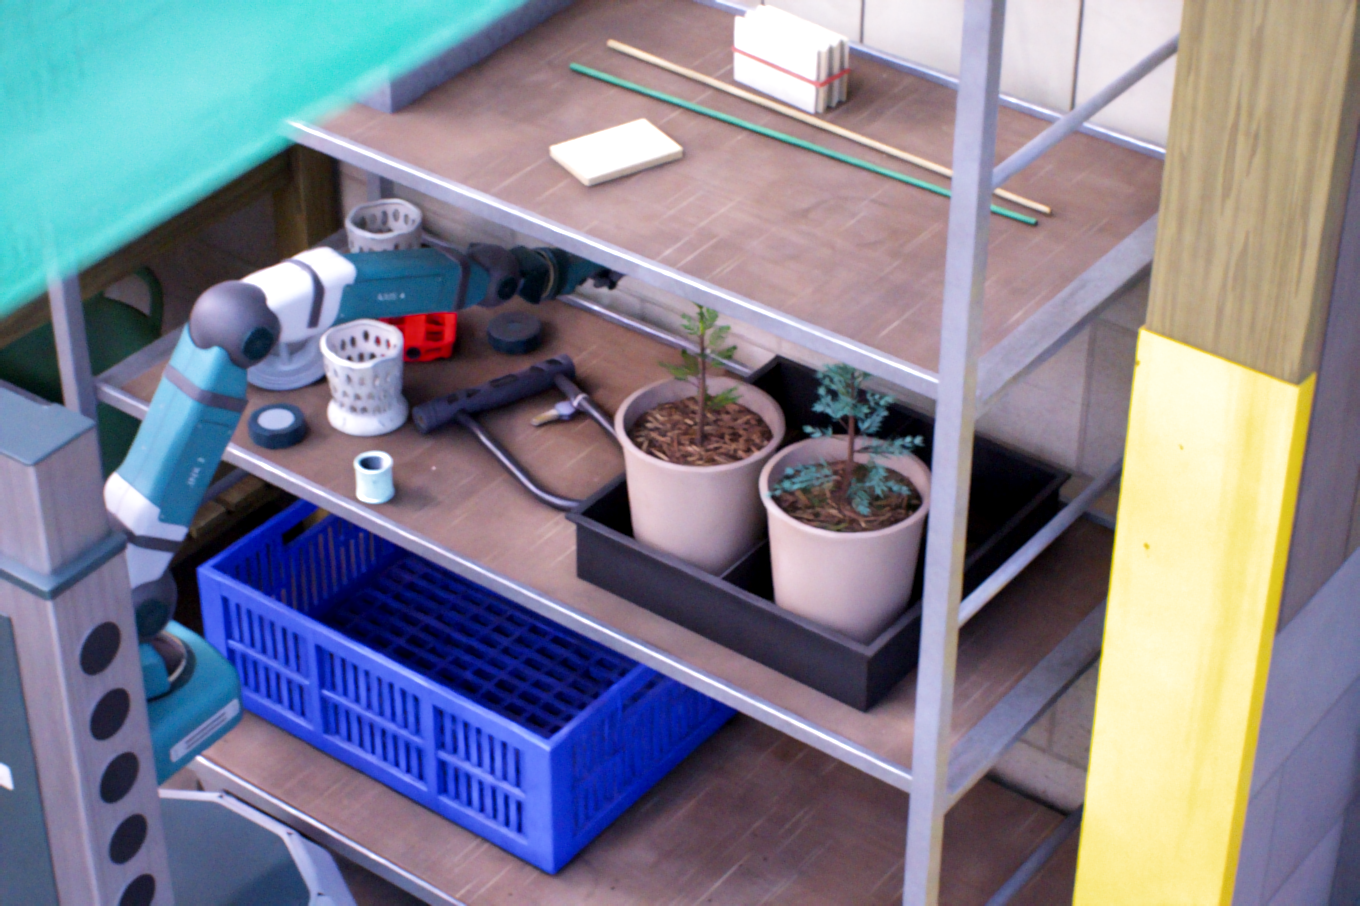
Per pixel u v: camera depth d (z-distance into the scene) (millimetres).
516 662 3953
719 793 3759
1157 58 2770
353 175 4102
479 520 3396
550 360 3623
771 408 3231
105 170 478
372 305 3262
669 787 3769
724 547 3215
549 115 3166
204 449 3187
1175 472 2780
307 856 3581
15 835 3228
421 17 533
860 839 3688
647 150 3077
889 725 3095
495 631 4024
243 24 492
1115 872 3096
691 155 3093
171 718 3255
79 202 476
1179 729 2938
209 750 3827
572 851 3637
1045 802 3831
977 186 2535
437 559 3340
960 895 3605
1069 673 3166
